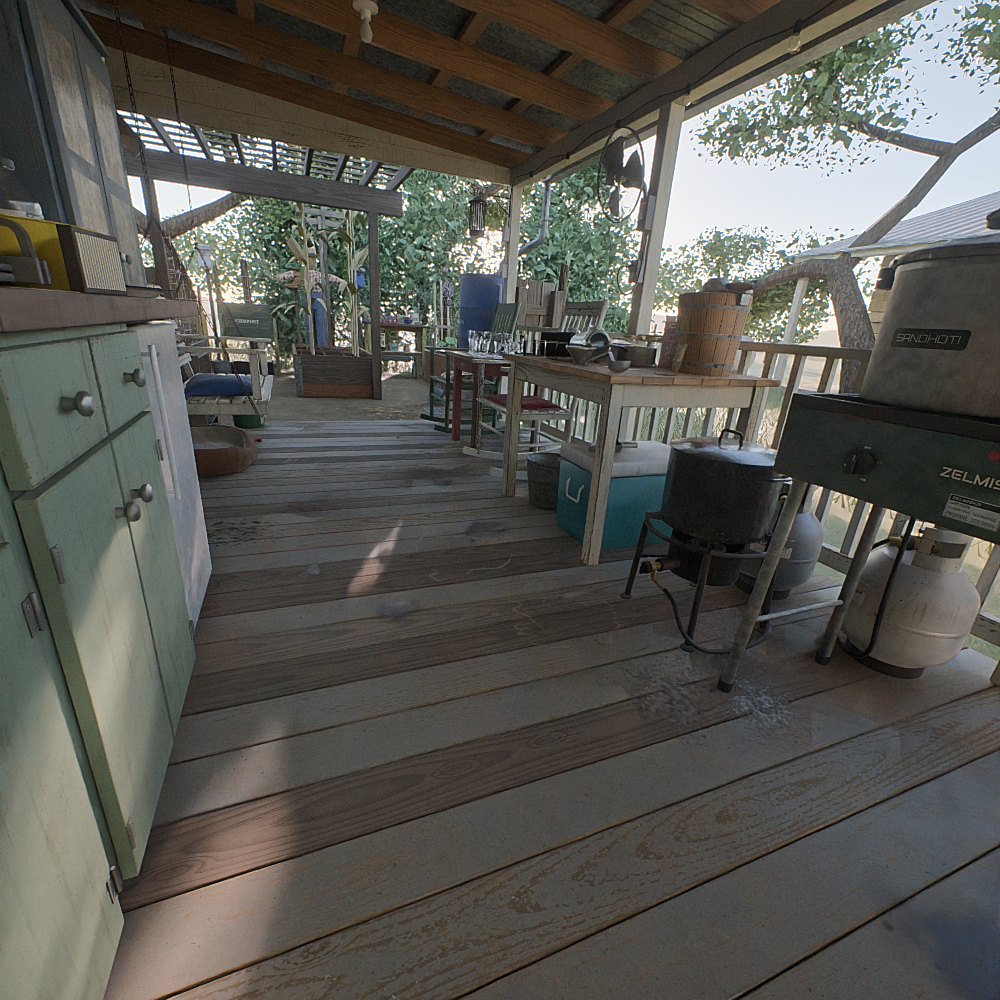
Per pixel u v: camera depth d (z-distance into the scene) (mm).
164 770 899
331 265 7829
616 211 2644
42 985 487
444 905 822
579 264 7410
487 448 3818
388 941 770
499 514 2512
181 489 1362
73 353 663
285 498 2523
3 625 465
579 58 2748
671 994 734
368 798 992
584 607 1726
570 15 2365
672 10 2356
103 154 1674
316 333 7345
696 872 900
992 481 801
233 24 2830
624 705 1286
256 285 7858
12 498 536
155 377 1050
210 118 3382
